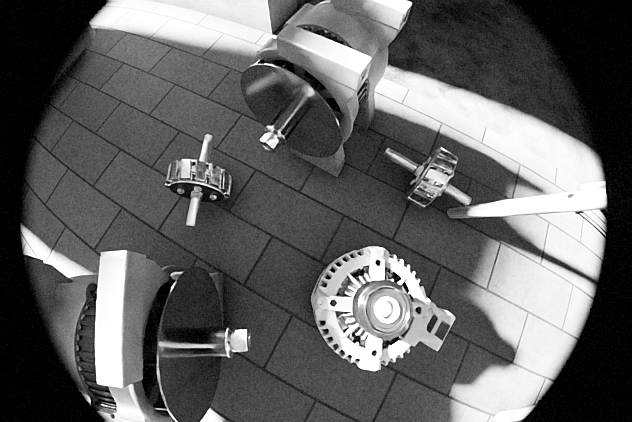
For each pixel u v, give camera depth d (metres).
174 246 0.461
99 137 0.532
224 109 0.553
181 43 0.620
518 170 0.520
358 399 0.390
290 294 0.439
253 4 0.564
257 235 0.469
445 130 0.545
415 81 0.586
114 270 0.196
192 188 0.415
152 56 0.607
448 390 0.393
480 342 0.416
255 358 0.407
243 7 0.585
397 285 0.282
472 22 0.669
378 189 0.500
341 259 0.332
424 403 0.387
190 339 0.270
